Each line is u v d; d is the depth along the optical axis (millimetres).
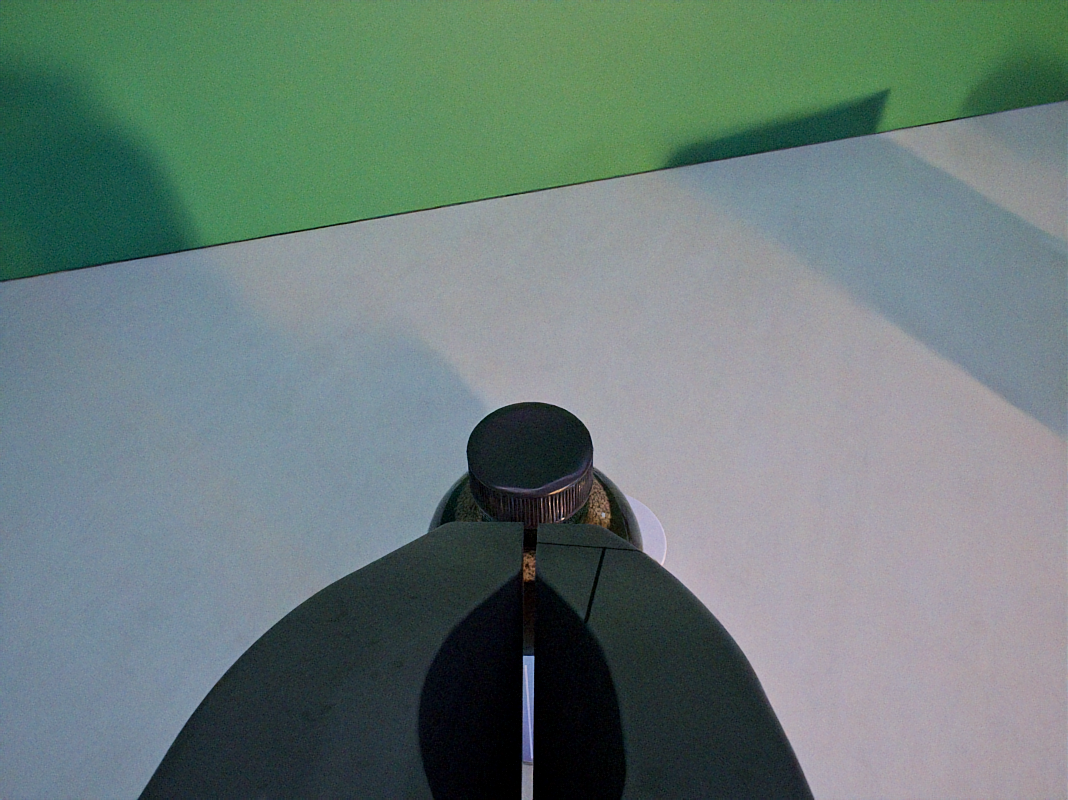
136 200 447
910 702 251
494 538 119
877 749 240
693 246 468
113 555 304
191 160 441
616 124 510
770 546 299
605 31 461
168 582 294
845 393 365
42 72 386
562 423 164
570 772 101
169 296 441
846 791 231
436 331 410
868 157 554
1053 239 464
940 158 550
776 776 64
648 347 395
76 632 278
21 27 370
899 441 340
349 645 83
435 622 88
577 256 463
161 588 292
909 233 473
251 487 329
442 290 439
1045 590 281
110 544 308
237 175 455
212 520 316
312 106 440
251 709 72
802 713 249
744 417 354
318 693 74
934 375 373
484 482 152
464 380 379
